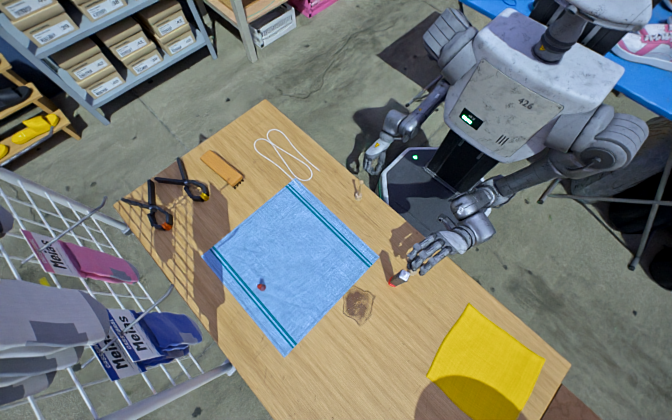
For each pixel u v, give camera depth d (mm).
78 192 1625
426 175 1406
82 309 292
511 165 1735
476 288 749
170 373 1283
